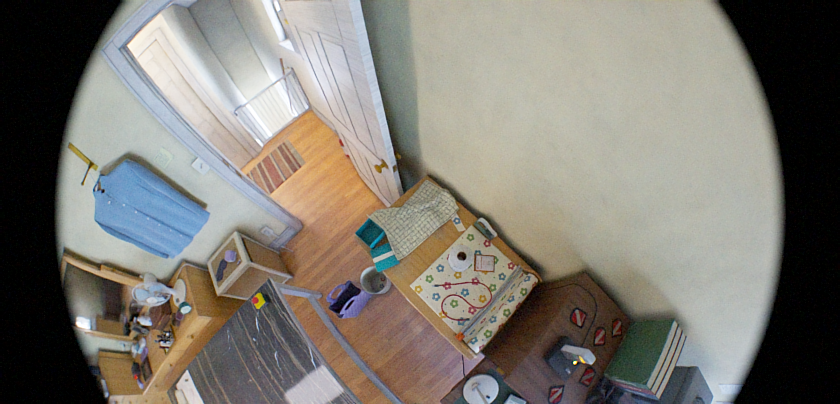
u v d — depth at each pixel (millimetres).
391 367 1463
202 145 818
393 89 939
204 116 1567
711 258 224
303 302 1694
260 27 1901
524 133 578
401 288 1005
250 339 938
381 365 1471
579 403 472
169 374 768
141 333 698
